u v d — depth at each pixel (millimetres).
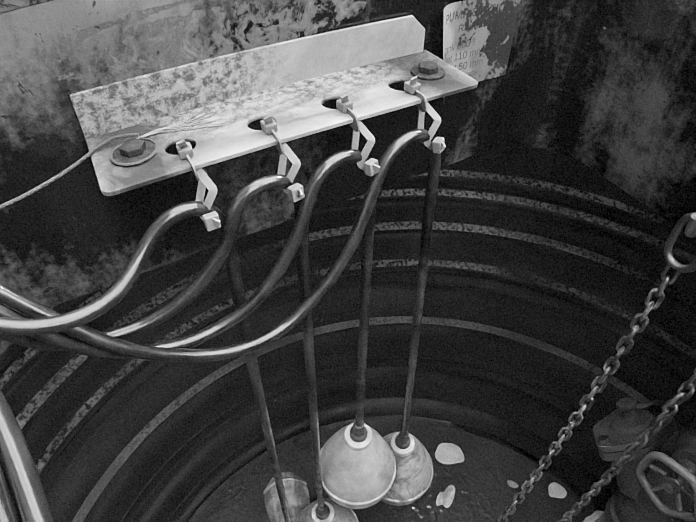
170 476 794
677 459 512
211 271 306
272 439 498
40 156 301
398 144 329
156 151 290
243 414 871
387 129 431
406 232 683
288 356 834
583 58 447
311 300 352
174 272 597
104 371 581
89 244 357
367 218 339
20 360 467
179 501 840
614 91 443
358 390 527
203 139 302
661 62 394
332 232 673
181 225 388
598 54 438
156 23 288
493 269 724
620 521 678
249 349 339
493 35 422
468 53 421
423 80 355
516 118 500
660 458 484
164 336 639
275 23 325
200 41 308
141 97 307
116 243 368
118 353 289
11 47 257
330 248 700
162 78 306
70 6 260
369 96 338
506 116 496
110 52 286
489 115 484
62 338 270
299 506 896
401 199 651
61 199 326
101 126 305
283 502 612
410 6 366
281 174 305
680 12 364
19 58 262
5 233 319
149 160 287
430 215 397
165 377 679
